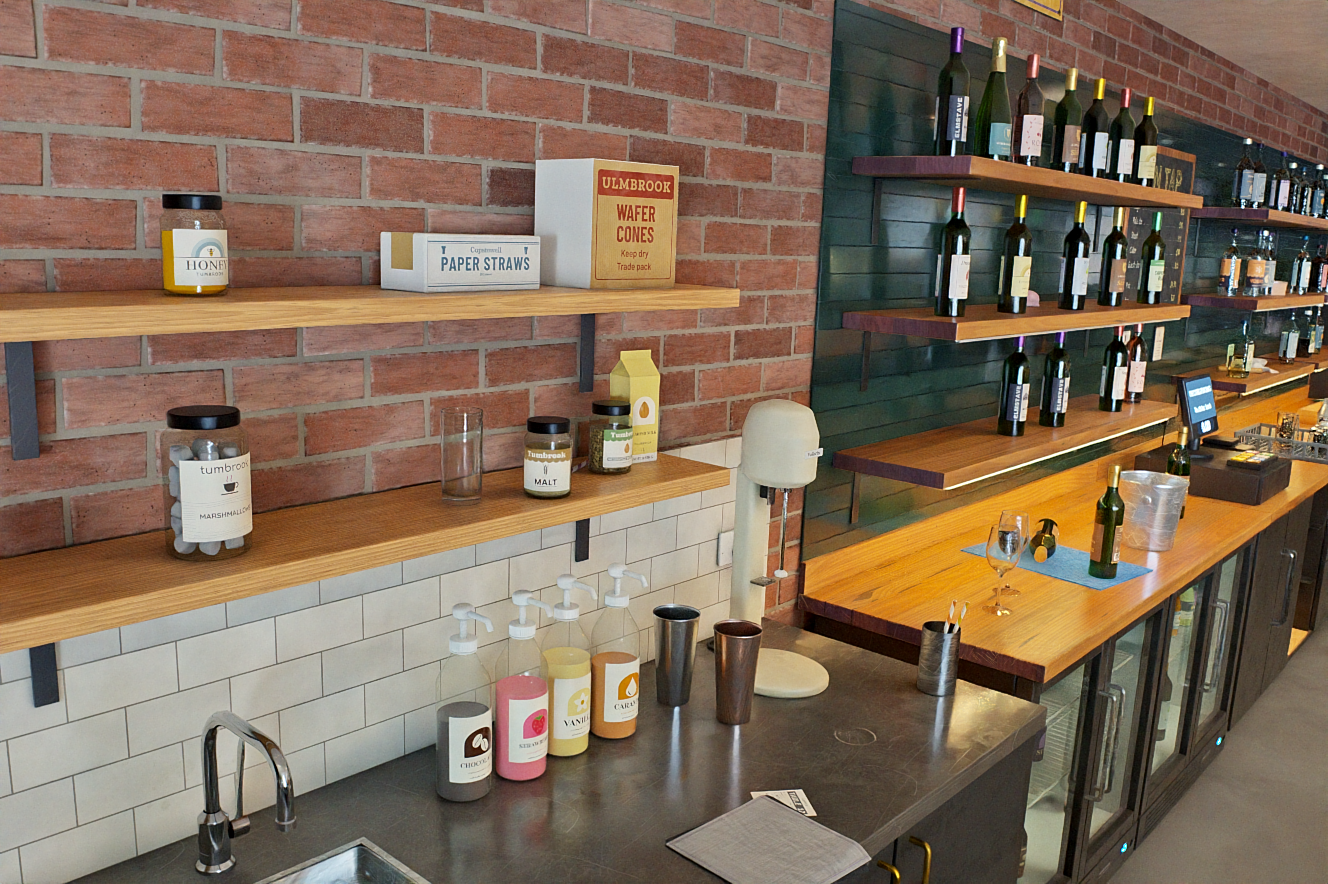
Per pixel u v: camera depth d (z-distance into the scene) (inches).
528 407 75.94
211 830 57.26
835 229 99.80
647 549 86.95
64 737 55.01
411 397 68.72
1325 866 125.19
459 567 72.89
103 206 53.02
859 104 99.58
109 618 46.53
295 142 60.17
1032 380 137.89
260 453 61.49
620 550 84.58
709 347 89.62
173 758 59.69
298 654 64.68
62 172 51.29
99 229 53.06
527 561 77.44
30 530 52.84
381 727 70.10
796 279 97.39
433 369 69.52
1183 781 136.19
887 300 108.52
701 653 91.40
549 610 66.66
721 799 67.88
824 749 75.01
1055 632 96.85
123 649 56.67
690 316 87.28
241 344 59.61
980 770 75.02
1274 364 205.59
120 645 56.52
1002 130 104.48
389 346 66.73
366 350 65.65
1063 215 137.34
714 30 84.10
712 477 76.38
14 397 50.56
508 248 62.85
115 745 57.10
